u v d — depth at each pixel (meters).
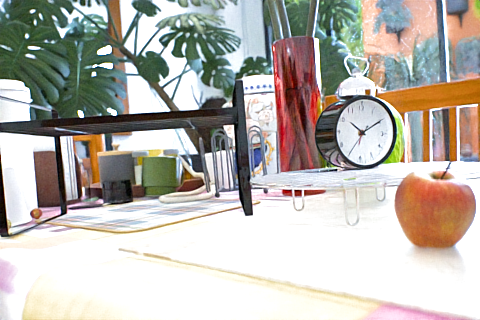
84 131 0.647
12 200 0.640
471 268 0.273
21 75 2.107
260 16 3.365
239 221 0.517
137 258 0.379
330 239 0.385
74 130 0.618
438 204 0.305
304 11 2.636
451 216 0.304
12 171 0.653
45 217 0.710
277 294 0.259
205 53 2.292
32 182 0.748
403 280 0.260
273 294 0.259
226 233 0.448
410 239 0.331
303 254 0.338
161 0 3.241
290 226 0.460
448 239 0.315
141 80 3.074
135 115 0.539
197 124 0.685
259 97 1.019
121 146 2.927
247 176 0.548
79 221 0.630
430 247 0.326
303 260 0.321
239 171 0.751
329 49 2.710
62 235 0.533
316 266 0.303
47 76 2.239
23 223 0.647
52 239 0.510
